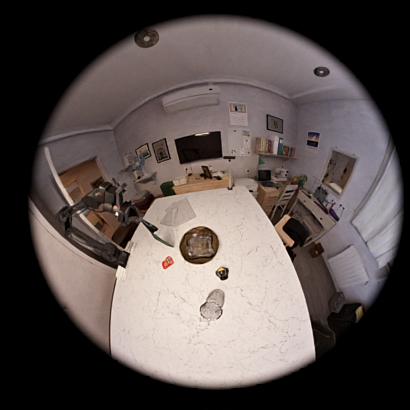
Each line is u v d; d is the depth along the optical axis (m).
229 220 0.596
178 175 1.381
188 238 0.494
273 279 0.231
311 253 0.627
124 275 0.190
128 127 0.543
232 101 0.618
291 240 0.543
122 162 0.917
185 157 1.112
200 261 0.371
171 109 0.566
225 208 0.703
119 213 0.162
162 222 0.623
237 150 1.165
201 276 0.307
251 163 1.329
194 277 0.301
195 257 0.372
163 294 0.196
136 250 0.387
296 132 0.792
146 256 0.367
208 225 0.579
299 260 0.675
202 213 0.682
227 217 0.621
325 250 0.447
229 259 0.374
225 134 0.996
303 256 0.688
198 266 0.353
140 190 1.451
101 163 0.418
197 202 0.810
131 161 0.876
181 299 0.194
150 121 0.647
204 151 1.087
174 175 1.369
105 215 0.902
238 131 0.954
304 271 0.496
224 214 0.649
